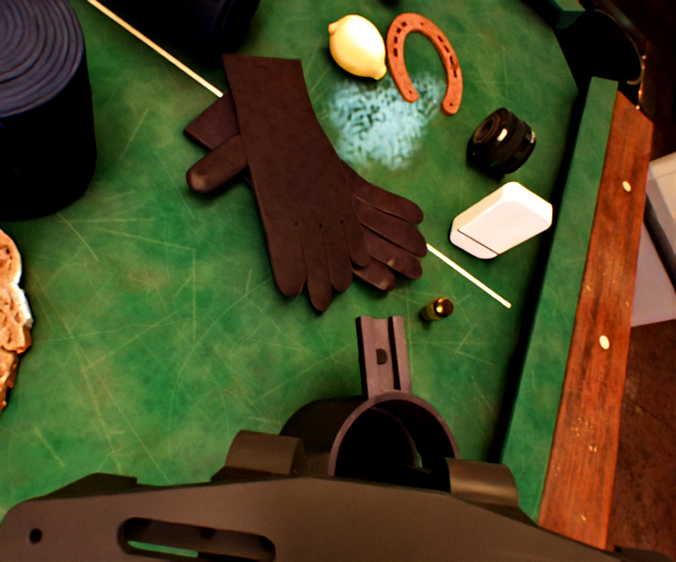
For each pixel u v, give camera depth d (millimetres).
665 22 2983
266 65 410
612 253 540
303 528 86
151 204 351
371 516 86
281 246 363
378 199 436
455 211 499
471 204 514
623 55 753
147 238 342
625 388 1711
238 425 332
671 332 1959
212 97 403
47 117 231
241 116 382
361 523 86
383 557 84
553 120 642
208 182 351
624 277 536
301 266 366
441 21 591
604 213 557
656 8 2984
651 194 958
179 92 390
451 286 464
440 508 85
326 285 371
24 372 284
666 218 943
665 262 957
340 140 455
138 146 360
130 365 312
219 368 338
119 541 87
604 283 515
